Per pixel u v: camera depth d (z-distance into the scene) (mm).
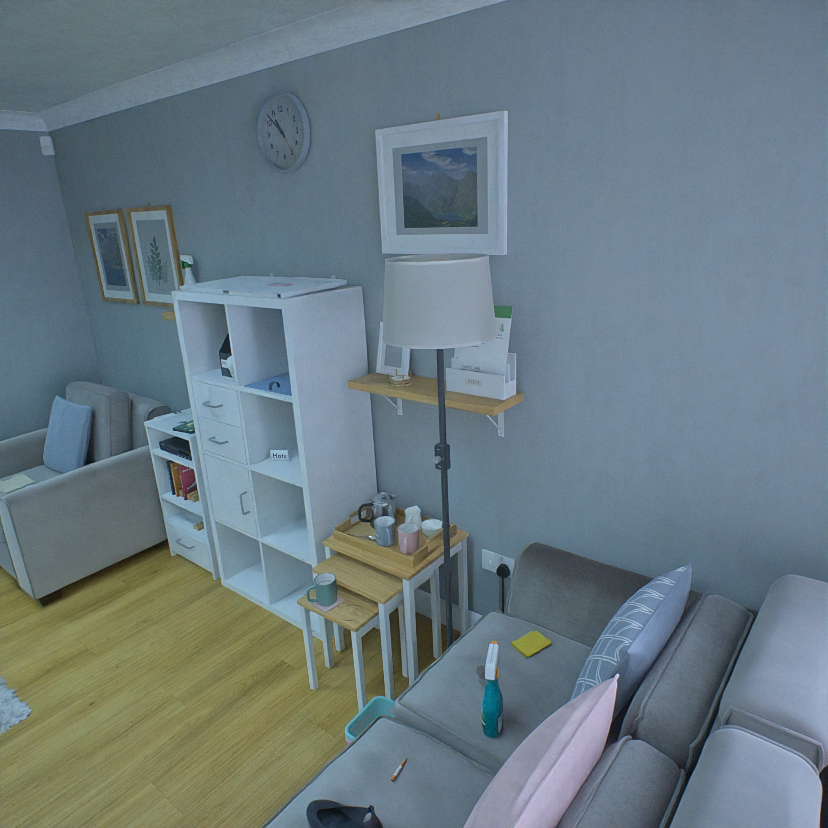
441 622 2696
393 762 1491
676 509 1891
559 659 1801
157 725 2221
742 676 1134
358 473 2594
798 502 1667
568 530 2162
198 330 2695
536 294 1986
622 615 1456
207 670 2484
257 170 2651
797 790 906
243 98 2582
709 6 1481
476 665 1797
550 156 1831
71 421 3263
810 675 1111
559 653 1826
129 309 3704
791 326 1562
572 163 1796
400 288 1689
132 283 3549
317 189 2461
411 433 2511
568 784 1043
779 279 1550
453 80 1958
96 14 1987
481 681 1734
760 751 971
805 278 1514
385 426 2595
